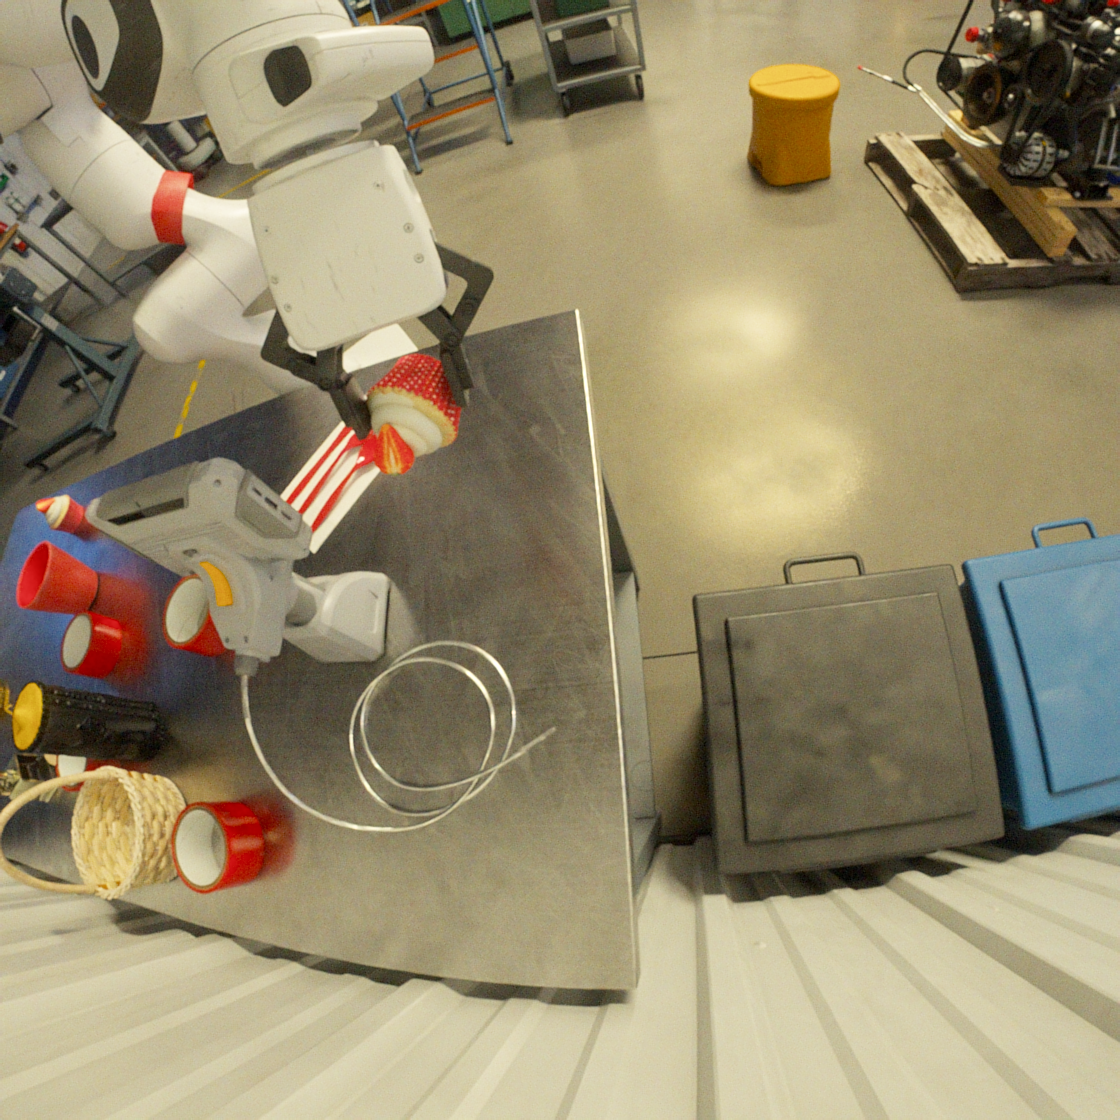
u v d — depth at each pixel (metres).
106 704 0.482
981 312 1.371
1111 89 0.764
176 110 0.211
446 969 0.379
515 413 0.550
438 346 0.621
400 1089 0.248
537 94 2.589
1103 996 0.196
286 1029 0.304
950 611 0.607
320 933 0.415
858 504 1.296
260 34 0.156
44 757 0.581
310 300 0.260
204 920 0.447
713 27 2.506
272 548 0.331
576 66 2.249
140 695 0.573
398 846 0.427
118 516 0.292
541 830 0.403
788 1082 0.229
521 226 2.065
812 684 0.623
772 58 2.202
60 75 0.309
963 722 0.551
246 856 0.432
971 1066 0.198
